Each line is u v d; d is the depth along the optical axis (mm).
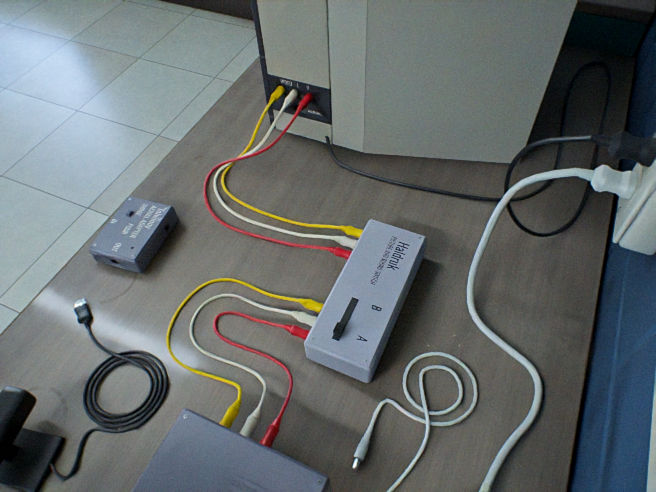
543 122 779
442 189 701
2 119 2027
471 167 725
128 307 602
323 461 488
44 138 1946
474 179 710
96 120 2002
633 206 424
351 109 687
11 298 1501
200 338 573
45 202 1737
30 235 1649
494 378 532
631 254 538
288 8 610
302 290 608
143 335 578
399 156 744
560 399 516
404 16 569
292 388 534
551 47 573
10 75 2216
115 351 567
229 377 544
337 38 614
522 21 555
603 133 759
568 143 748
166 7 2534
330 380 537
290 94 696
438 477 475
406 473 475
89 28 2436
